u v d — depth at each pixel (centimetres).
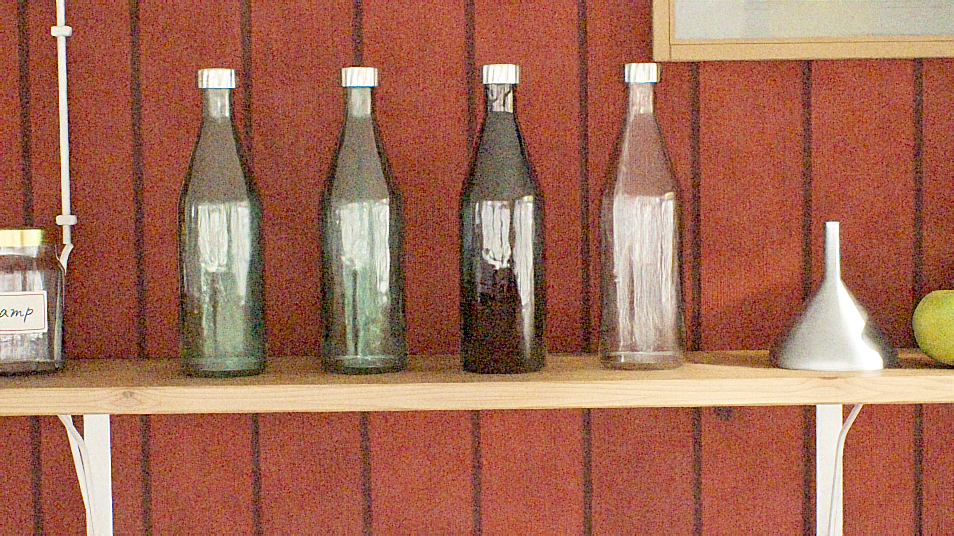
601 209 139.2
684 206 139.2
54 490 140.9
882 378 119.9
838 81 138.5
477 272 139.6
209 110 139.0
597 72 138.6
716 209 139.2
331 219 139.4
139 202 139.4
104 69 138.8
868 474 140.4
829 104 138.6
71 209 139.5
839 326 125.5
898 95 138.5
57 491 140.9
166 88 138.9
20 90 139.0
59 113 138.4
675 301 139.7
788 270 139.4
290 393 120.2
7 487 140.9
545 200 139.2
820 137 138.8
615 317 139.8
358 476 140.7
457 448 140.5
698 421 140.2
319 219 139.4
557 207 139.3
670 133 138.8
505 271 139.6
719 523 140.7
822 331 125.5
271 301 139.9
